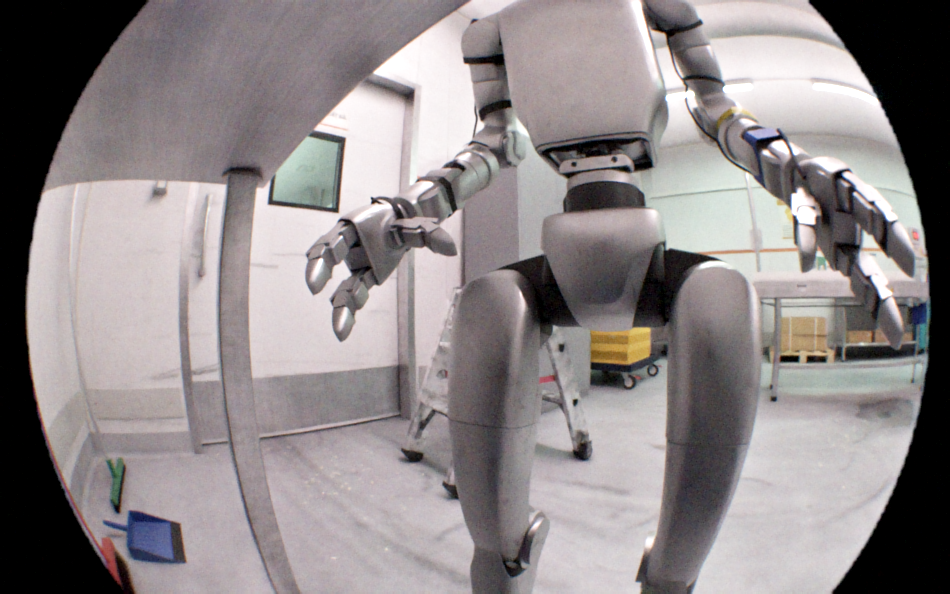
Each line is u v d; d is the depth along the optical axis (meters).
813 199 0.175
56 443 0.305
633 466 1.387
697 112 0.376
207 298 1.450
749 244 4.269
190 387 1.277
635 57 0.305
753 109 3.261
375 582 0.703
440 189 0.434
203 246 1.376
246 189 0.345
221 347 0.329
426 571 0.773
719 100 0.351
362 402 2.096
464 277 2.552
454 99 2.476
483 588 0.403
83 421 0.717
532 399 0.382
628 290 0.330
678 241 5.094
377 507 1.109
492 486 0.359
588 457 1.520
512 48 0.378
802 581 0.350
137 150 0.206
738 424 0.240
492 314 0.379
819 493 0.705
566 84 0.341
